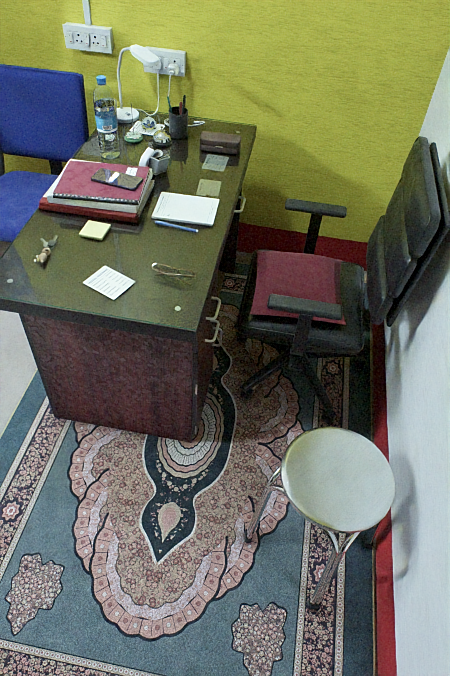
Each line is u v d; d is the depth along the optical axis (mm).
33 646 1557
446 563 1201
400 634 1423
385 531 1727
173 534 1800
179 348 1628
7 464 1943
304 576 1729
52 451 1988
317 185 2477
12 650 1548
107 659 1545
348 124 2240
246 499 1898
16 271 1545
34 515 1820
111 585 1681
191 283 1548
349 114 2209
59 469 1940
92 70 2268
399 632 1433
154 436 2053
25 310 1485
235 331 2448
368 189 2445
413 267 1521
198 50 2129
